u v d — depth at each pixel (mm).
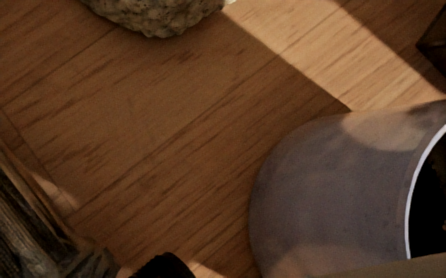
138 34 348
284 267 340
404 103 395
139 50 348
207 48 359
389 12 394
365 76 387
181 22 338
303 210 323
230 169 361
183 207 353
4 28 328
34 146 331
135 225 345
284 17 373
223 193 359
